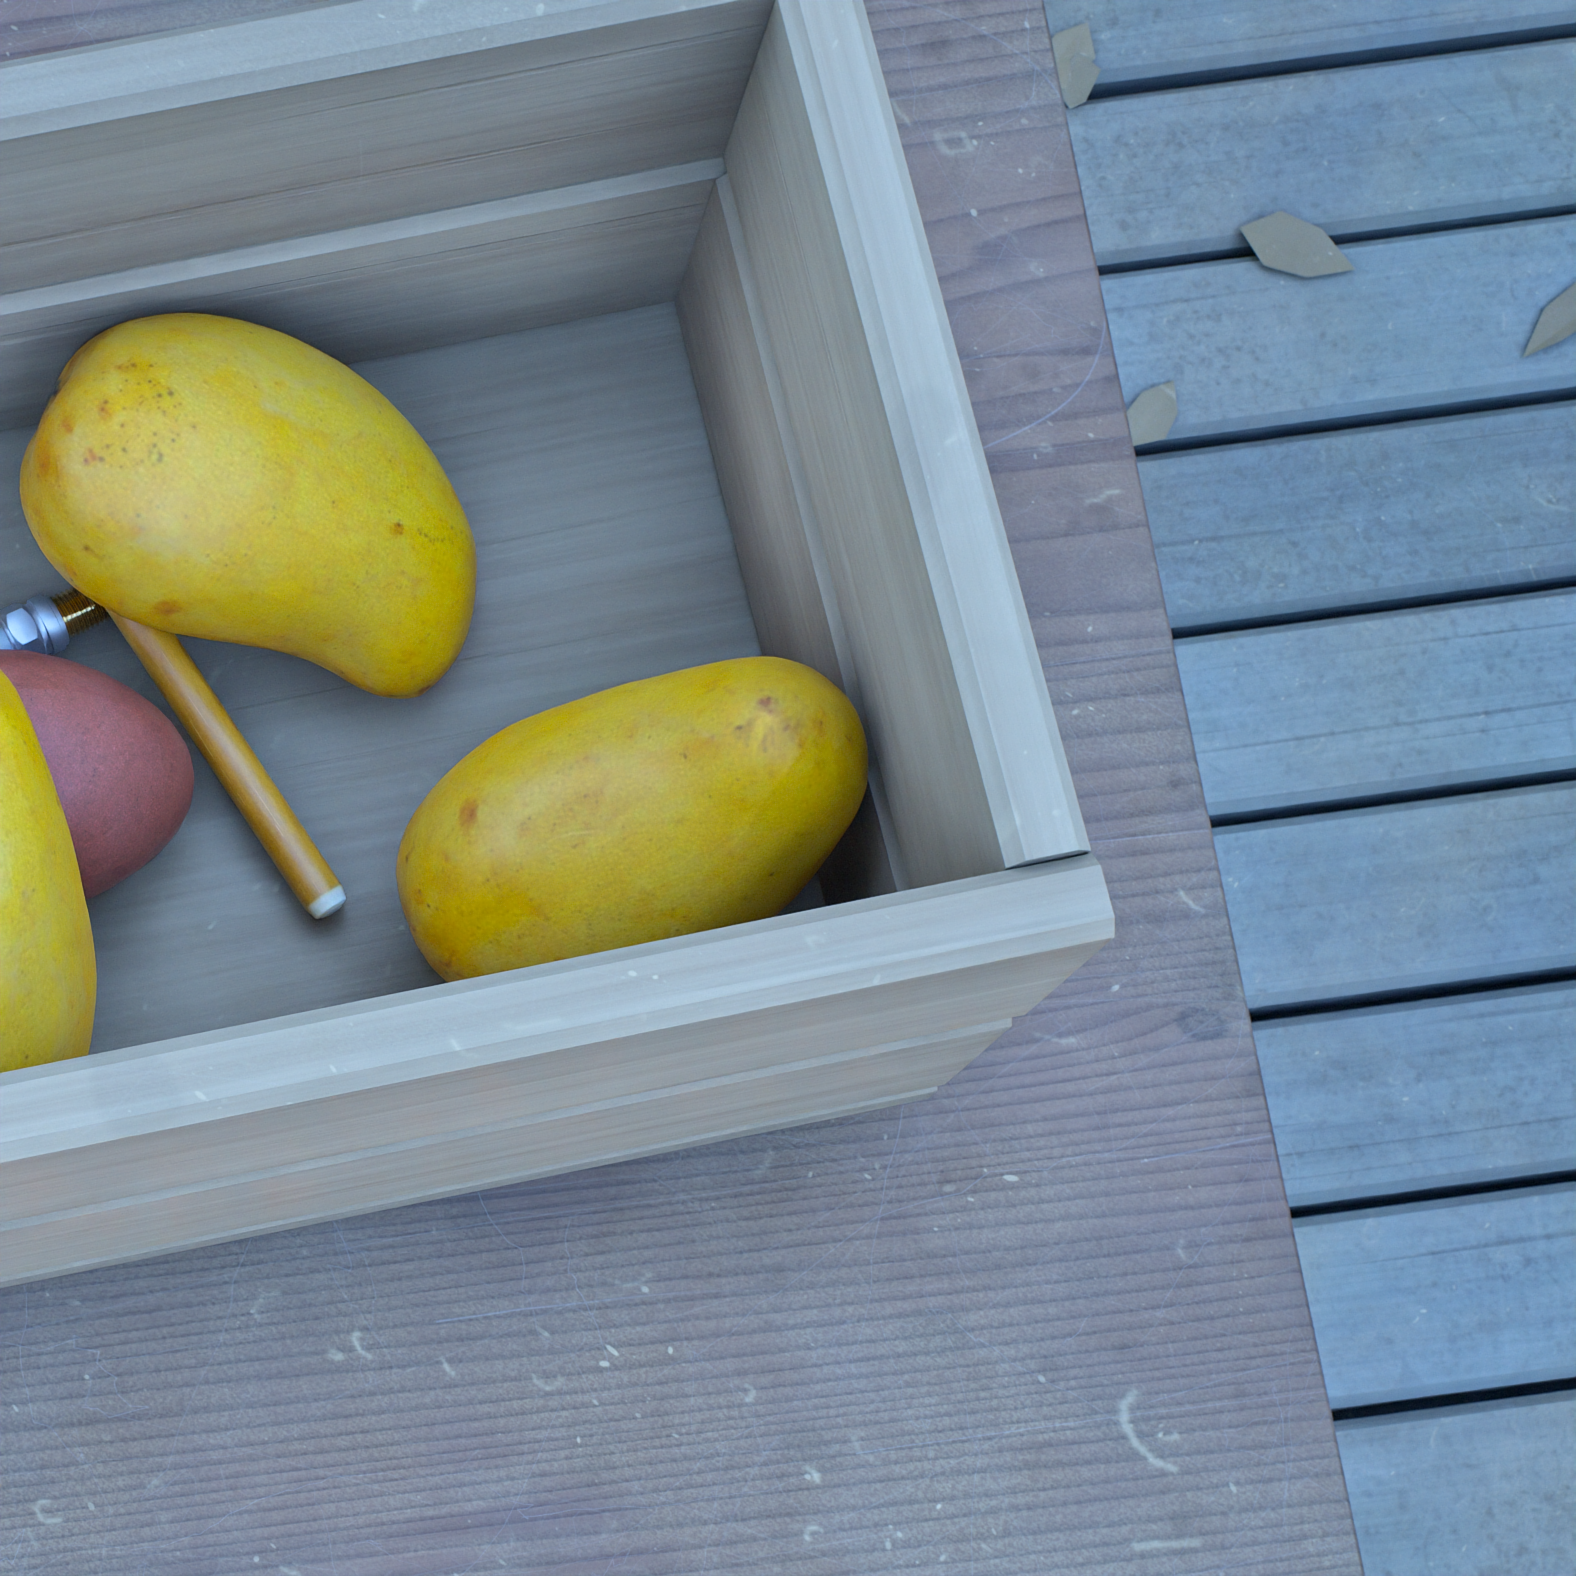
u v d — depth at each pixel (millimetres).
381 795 766
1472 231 1667
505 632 774
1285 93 1682
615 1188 778
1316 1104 1570
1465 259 1662
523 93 669
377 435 728
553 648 773
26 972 657
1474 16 1690
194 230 698
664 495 782
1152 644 807
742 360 733
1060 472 817
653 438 785
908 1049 687
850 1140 781
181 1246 749
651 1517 762
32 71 643
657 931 696
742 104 691
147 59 643
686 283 772
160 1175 649
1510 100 1681
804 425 692
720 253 734
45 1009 664
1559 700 1612
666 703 685
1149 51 1687
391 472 728
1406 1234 1556
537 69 660
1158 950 790
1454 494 1635
